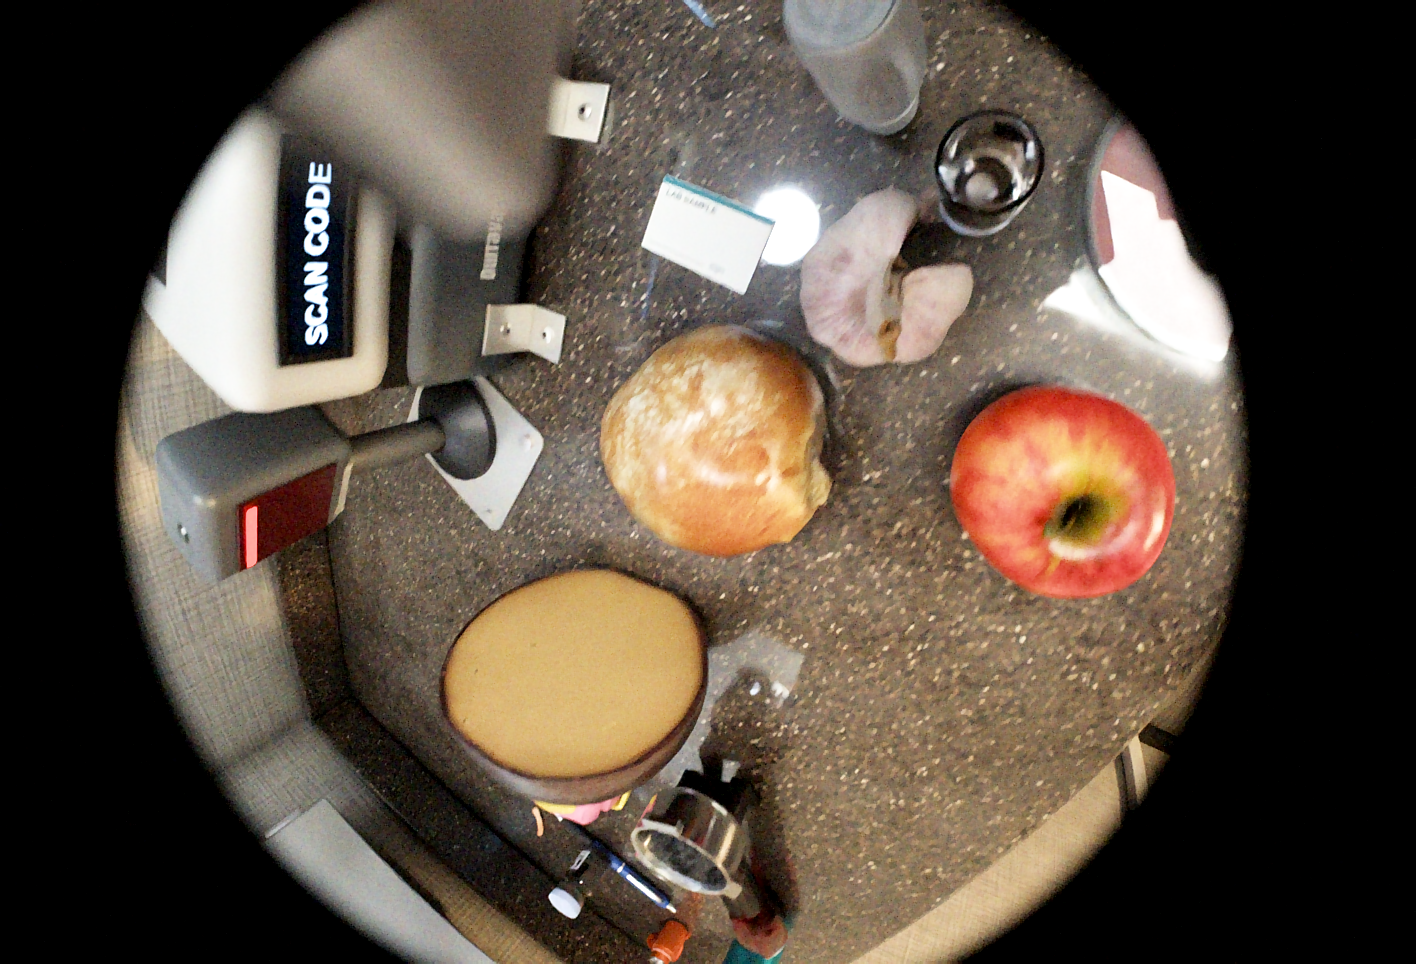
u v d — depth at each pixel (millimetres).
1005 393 174
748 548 200
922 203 169
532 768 185
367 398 370
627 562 287
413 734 524
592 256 240
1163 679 169
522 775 182
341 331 180
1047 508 127
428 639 432
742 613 259
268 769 486
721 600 263
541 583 281
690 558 264
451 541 367
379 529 418
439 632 418
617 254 233
